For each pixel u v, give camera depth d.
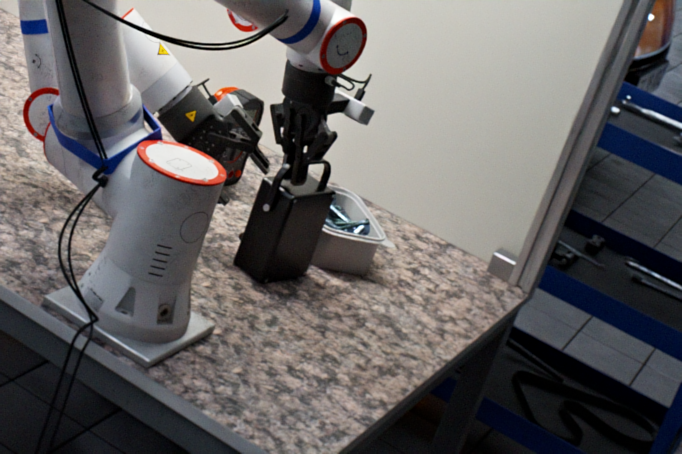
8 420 2.839
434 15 2.452
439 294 2.243
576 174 2.309
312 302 2.069
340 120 2.552
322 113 2.008
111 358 1.752
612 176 5.808
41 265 1.911
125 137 1.835
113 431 2.920
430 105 2.466
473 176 2.437
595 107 2.295
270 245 2.057
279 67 2.605
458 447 2.433
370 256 2.207
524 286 2.364
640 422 3.387
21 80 2.552
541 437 3.110
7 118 2.362
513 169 2.401
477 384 2.402
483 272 2.389
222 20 2.657
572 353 4.018
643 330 2.989
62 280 1.890
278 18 1.728
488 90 2.413
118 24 1.780
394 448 3.214
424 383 1.955
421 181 2.484
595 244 3.367
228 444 1.678
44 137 1.909
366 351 1.976
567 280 3.057
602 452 3.193
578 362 3.513
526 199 2.393
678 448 3.667
